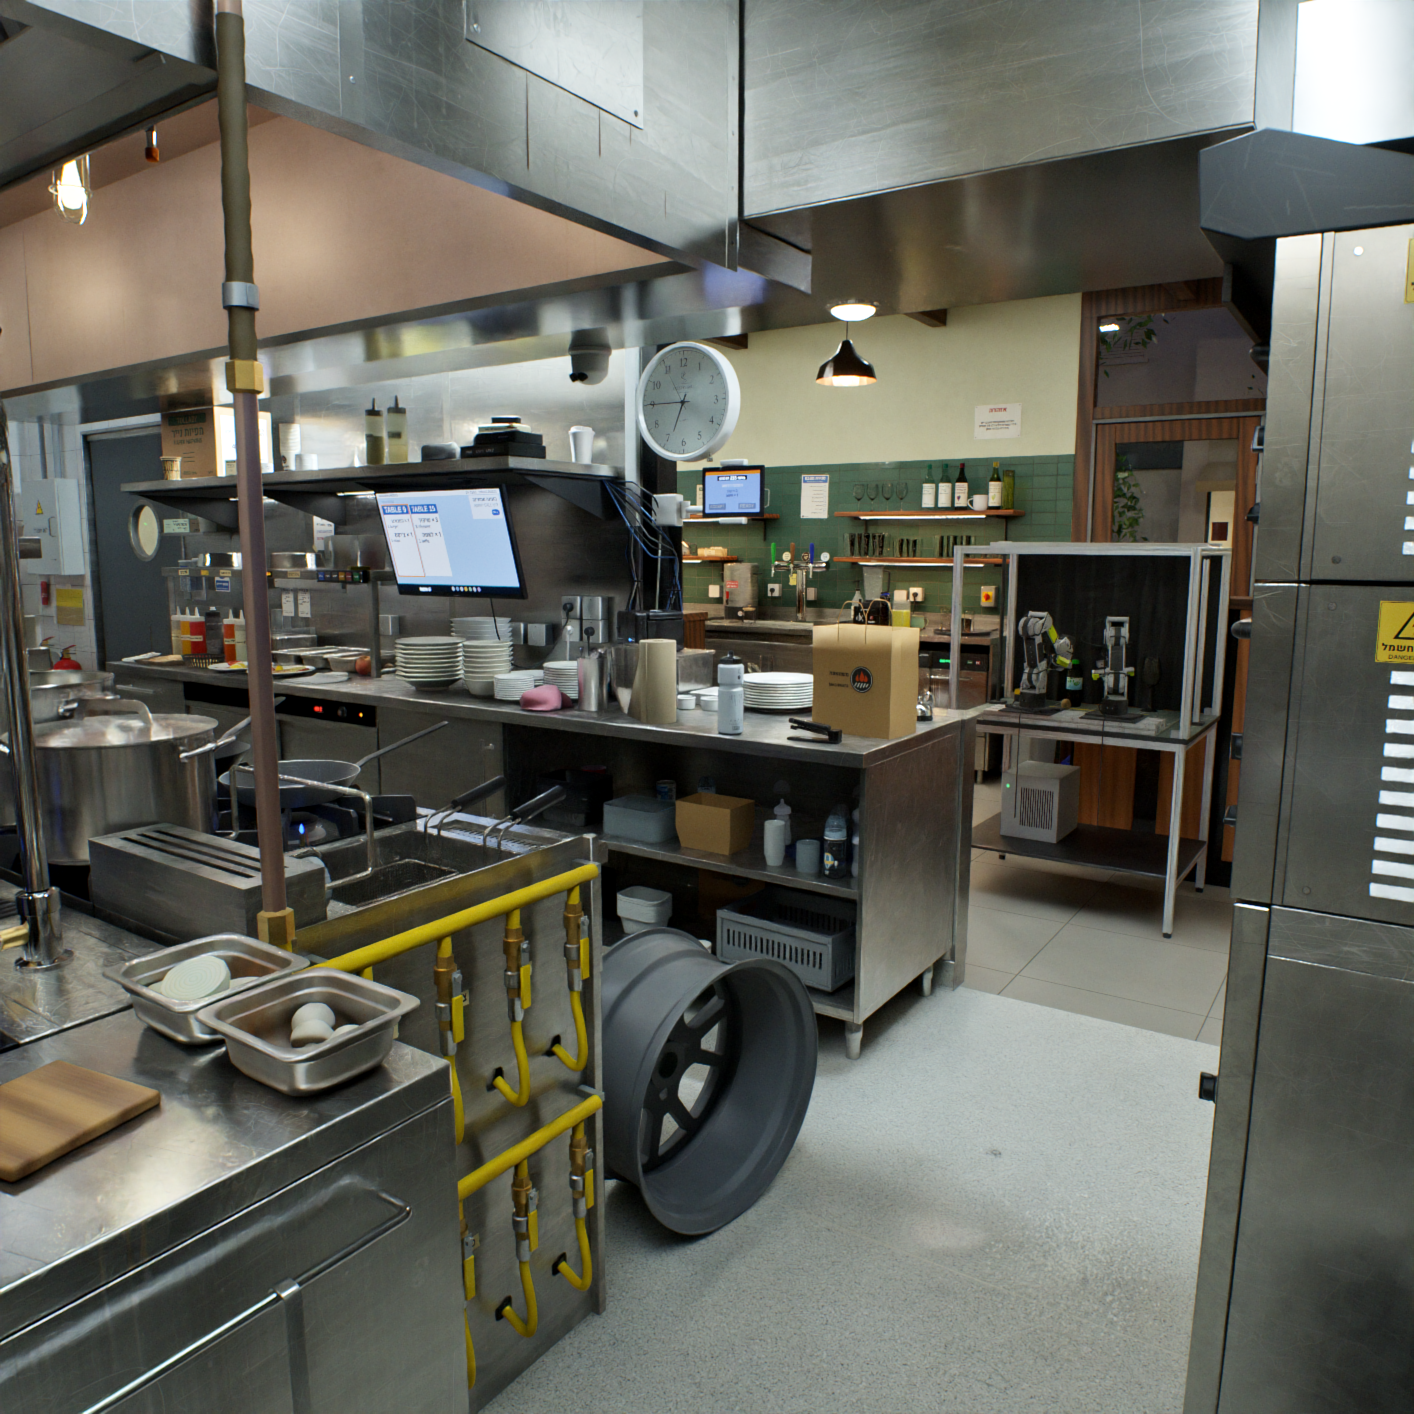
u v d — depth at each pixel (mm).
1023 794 4403
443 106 1415
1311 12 1171
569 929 1741
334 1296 985
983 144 1754
